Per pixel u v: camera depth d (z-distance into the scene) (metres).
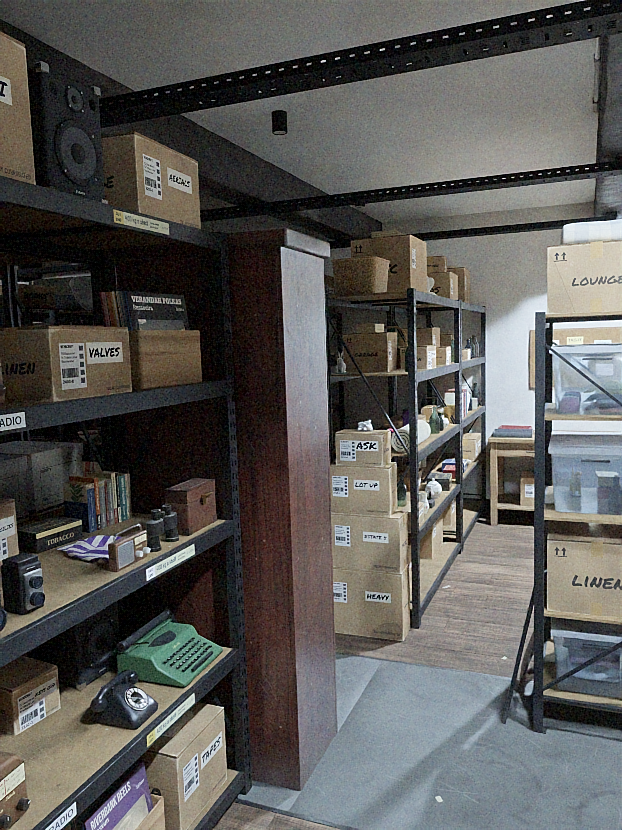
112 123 2.697
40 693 2.213
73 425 7.302
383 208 6.486
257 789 2.790
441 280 5.945
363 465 4.096
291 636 2.701
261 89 2.389
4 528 2.115
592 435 3.362
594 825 2.525
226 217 4.773
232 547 2.643
